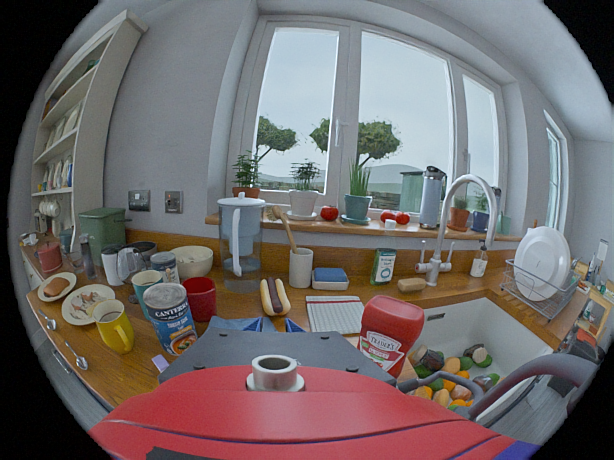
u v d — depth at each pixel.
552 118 0.671
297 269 0.578
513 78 0.607
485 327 0.556
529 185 0.743
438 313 0.585
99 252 0.399
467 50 0.616
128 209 0.592
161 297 0.260
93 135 0.389
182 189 0.609
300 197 0.689
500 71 0.628
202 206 0.629
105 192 0.556
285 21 0.653
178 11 0.391
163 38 0.432
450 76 0.774
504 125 0.838
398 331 0.211
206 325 0.360
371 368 0.078
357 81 0.748
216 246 0.643
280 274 0.670
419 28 0.602
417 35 0.667
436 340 0.615
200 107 0.555
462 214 0.768
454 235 0.713
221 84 0.547
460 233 0.733
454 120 0.830
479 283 0.637
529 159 0.711
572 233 0.943
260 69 0.709
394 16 0.565
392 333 0.215
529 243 0.463
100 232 0.390
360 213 0.727
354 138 0.802
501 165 0.902
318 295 0.561
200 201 0.625
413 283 0.575
